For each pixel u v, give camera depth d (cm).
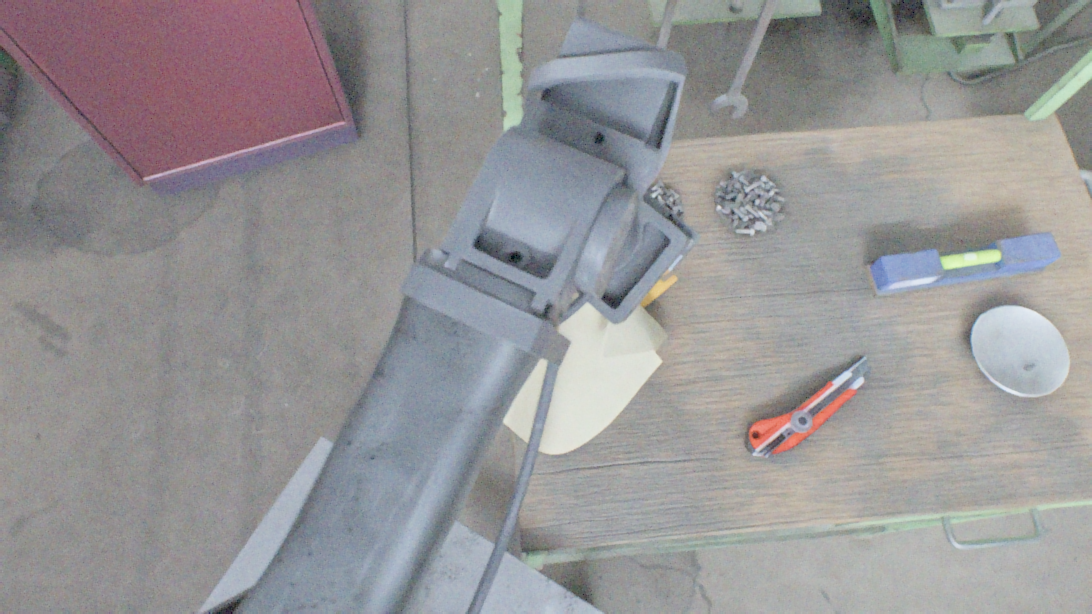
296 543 26.8
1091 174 94.4
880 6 176.9
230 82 148.0
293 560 26.6
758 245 87.0
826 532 139.0
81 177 179.6
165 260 172.1
